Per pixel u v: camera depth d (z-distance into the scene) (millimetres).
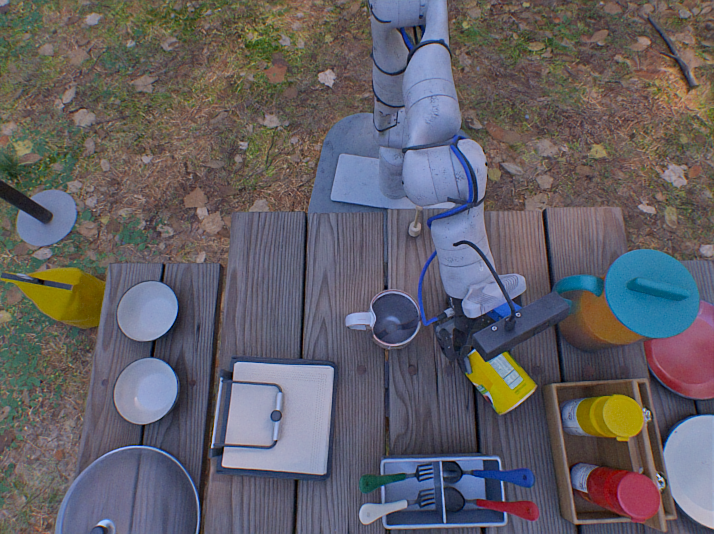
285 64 1930
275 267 894
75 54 1979
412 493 771
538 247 889
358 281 881
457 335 746
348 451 797
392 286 876
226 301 878
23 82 1949
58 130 1876
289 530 765
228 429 788
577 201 1717
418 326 748
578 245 887
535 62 1895
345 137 1479
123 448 1096
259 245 908
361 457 793
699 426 1064
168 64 1951
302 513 772
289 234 912
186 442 1105
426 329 851
